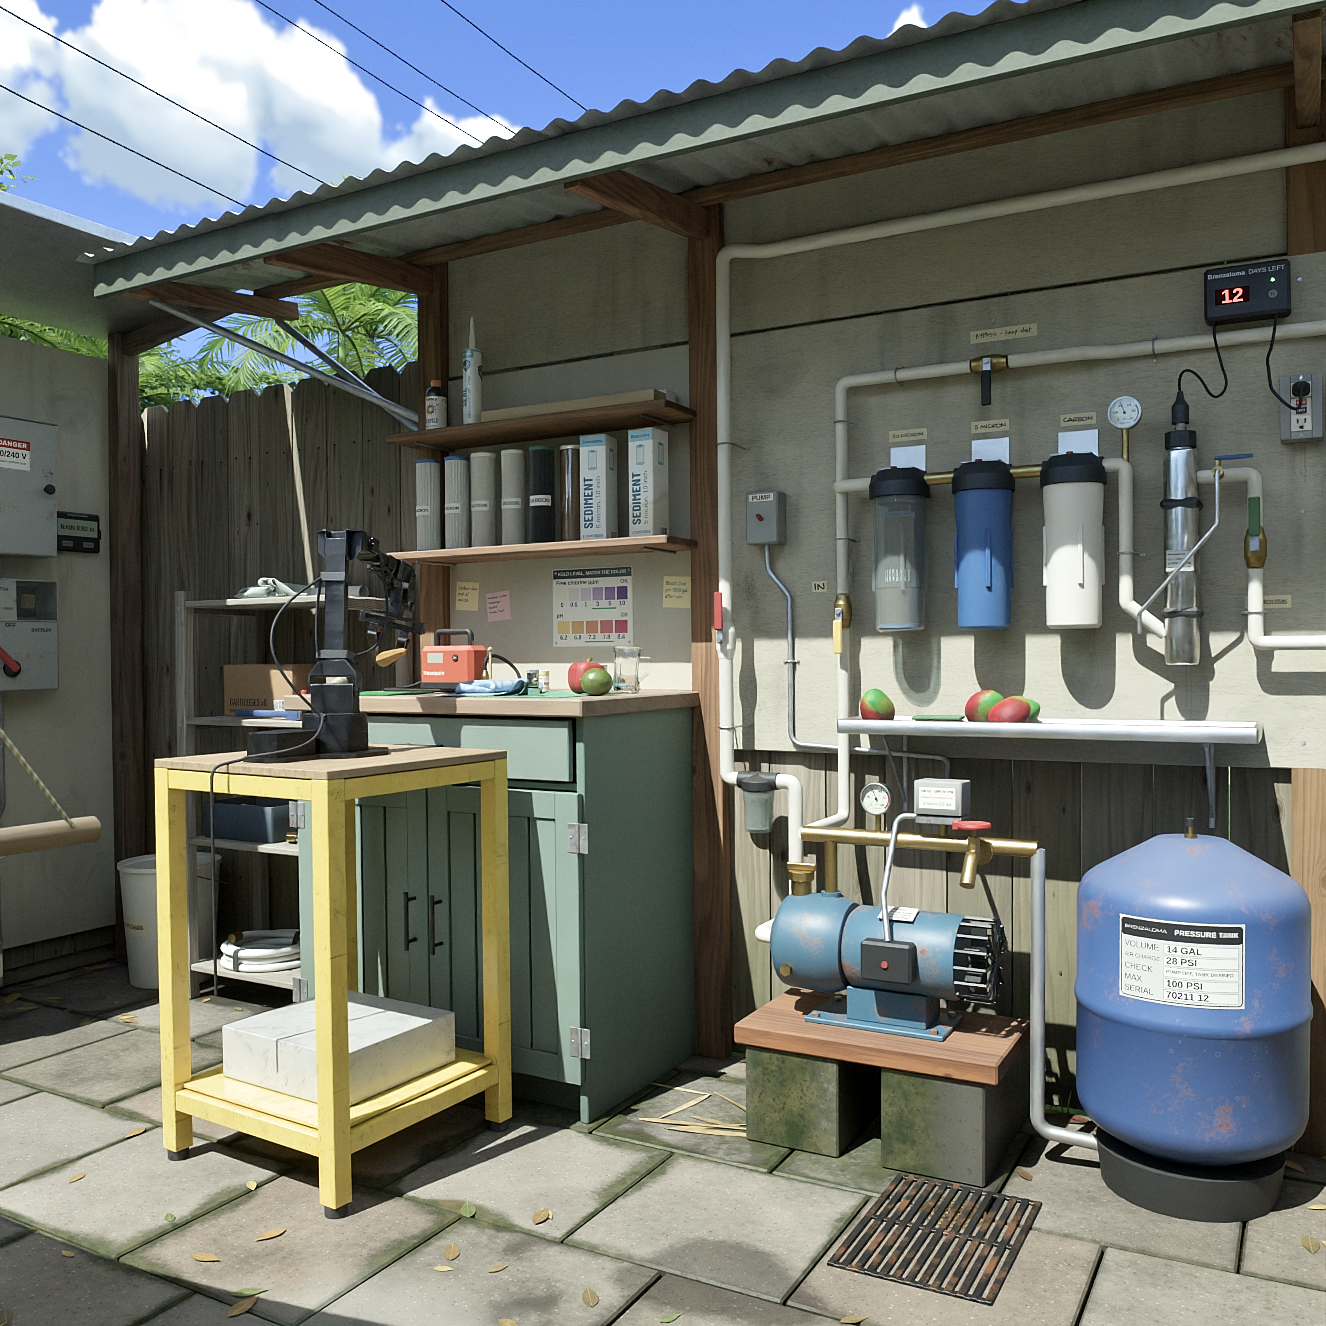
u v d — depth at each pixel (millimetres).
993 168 2488
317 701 2310
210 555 3700
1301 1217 1968
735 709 2791
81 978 3532
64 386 3573
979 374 2498
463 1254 1890
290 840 3187
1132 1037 1981
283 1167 2217
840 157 2540
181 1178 2168
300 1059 2167
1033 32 1839
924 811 2249
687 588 2859
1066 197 2372
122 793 3698
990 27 1872
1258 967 1908
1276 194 2227
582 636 3007
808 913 2338
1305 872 2212
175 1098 2236
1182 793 2338
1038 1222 1974
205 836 3321
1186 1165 2006
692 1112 2478
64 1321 1690
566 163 2271
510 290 3106
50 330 26467
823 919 2315
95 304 3457
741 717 2784
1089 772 2426
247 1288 1781
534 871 2454
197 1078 2277
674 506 2874
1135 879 2018
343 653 2308
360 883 2692
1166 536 2257
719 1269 1838
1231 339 2235
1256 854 2274
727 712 2701
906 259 2584
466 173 2389
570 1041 2408
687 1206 2052
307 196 2597
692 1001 2824
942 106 2274
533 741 2443
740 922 2819
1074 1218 1985
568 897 2407
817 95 2018
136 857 3585
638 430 2773
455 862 2555
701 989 2821
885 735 2450
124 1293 1769
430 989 2589
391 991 2652
